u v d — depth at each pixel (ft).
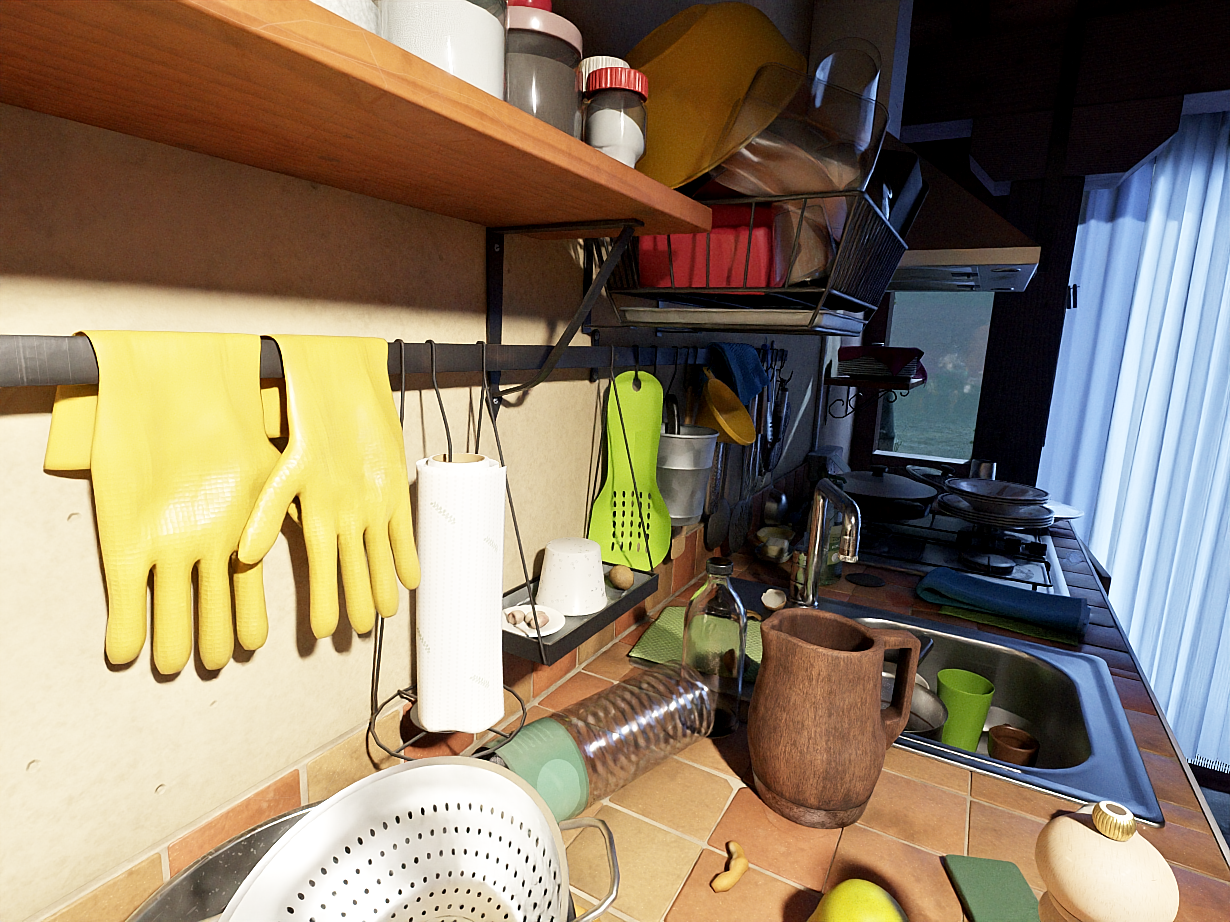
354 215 1.696
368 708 1.943
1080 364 7.017
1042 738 3.130
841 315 2.345
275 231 1.518
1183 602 6.808
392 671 2.009
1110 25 5.786
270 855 1.397
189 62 0.876
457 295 2.055
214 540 1.324
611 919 1.670
